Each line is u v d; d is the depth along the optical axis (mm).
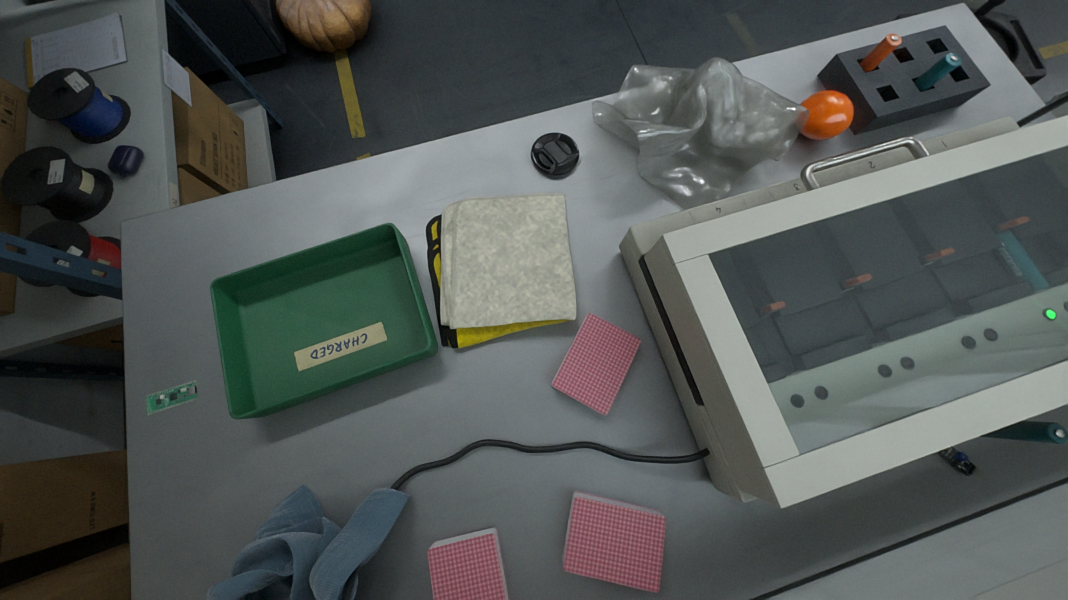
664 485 383
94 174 769
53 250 539
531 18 1548
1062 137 351
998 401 289
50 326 706
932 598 312
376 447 391
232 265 443
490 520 374
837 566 384
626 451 391
